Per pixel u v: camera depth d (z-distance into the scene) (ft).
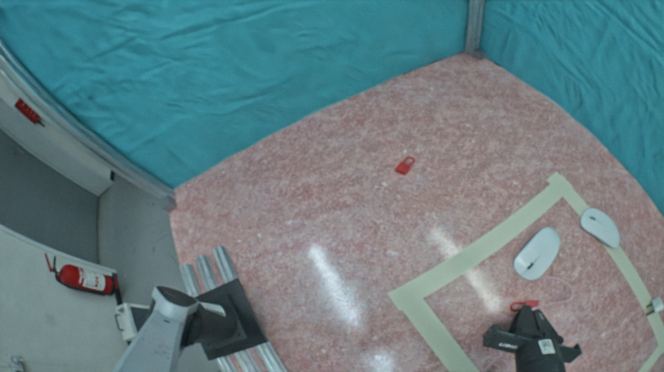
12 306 1.211
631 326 0.697
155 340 0.465
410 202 1.452
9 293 1.290
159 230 4.797
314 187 1.615
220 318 1.033
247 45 1.274
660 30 0.476
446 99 1.821
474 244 1.254
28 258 2.117
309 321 1.191
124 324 2.919
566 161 1.376
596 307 0.870
